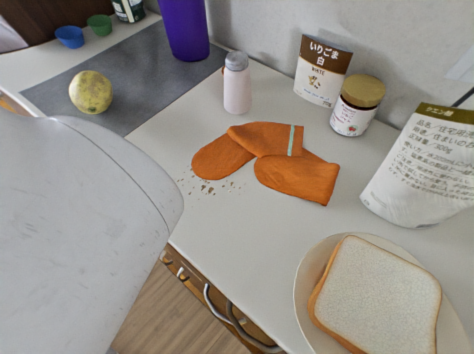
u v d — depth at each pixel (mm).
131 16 717
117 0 688
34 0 654
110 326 203
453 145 287
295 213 421
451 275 367
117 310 206
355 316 298
